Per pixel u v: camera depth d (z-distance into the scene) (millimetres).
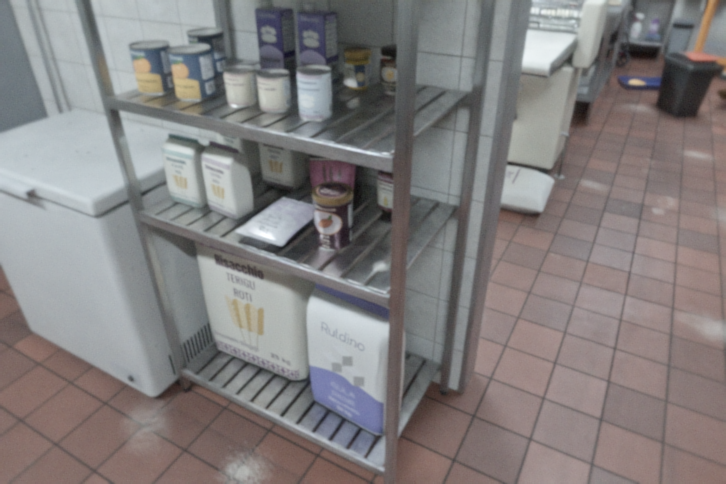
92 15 1232
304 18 1322
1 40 2142
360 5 1396
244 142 1609
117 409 1856
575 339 2152
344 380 1566
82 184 1497
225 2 1608
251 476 1634
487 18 1211
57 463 1672
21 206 1640
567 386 1939
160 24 1785
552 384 1948
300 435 1651
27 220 1666
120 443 1736
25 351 2103
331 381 1611
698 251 2704
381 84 1296
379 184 1431
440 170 1516
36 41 2178
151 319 1729
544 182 3110
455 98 1291
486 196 1476
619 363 2036
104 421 1812
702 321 2241
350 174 1464
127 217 1536
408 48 864
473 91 1311
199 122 1195
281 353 1744
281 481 1619
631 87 5147
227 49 1650
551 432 1767
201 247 1673
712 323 2230
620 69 5844
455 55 1334
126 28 1876
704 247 2736
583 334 2177
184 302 1851
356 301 1473
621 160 3699
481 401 1882
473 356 1903
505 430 1776
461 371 1857
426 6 1311
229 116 1184
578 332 2188
